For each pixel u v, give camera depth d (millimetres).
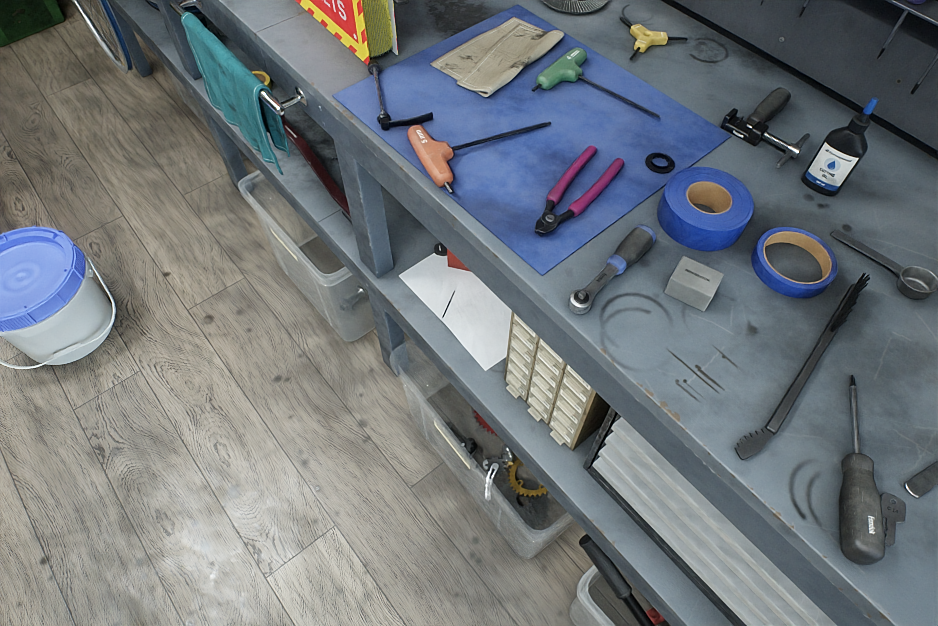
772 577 731
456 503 1492
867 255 738
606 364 675
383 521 1466
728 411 632
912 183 820
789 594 720
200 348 1722
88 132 2216
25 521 1451
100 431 1581
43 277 1557
